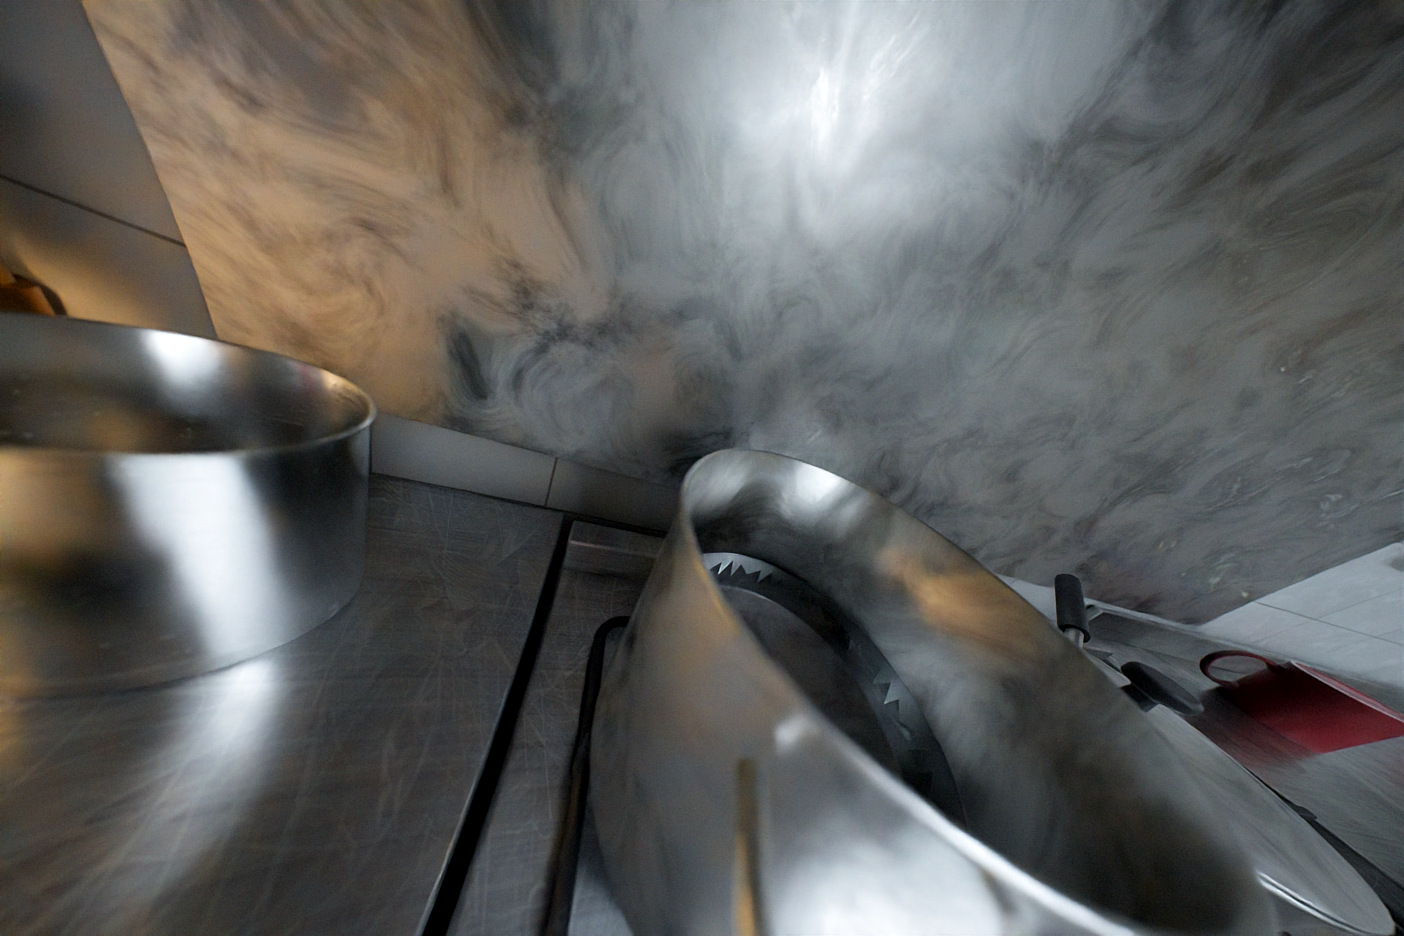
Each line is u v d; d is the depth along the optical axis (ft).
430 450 1.161
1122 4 0.908
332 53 0.757
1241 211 1.179
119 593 0.580
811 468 0.926
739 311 1.067
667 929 0.522
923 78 0.888
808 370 1.198
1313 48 1.024
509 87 0.791
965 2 0.850
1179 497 1.827
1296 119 1.089
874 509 0.937
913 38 0.856
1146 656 2.444
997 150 0.982
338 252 0.884
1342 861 0.937
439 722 0.739
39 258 0.878
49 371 0.650
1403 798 2.203
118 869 0.564
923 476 1.531
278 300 0.918
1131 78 0.972
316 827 0.612
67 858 0.565
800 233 0.991
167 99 0.774
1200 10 0.943
